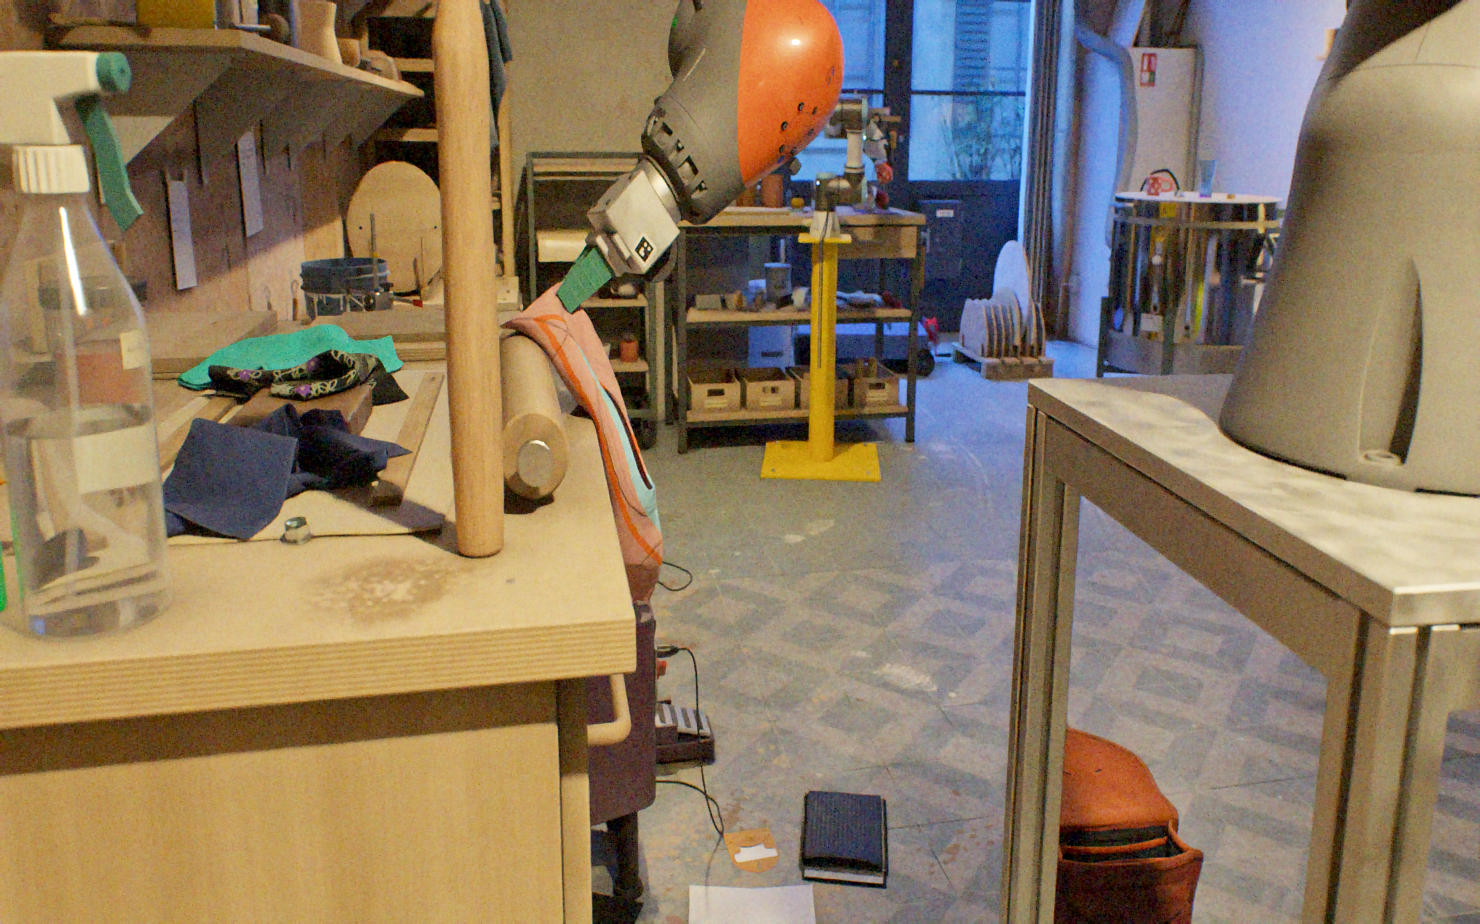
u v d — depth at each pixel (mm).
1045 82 7176
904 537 3802
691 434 5062
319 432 832
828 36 1009
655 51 4972
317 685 566
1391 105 675
